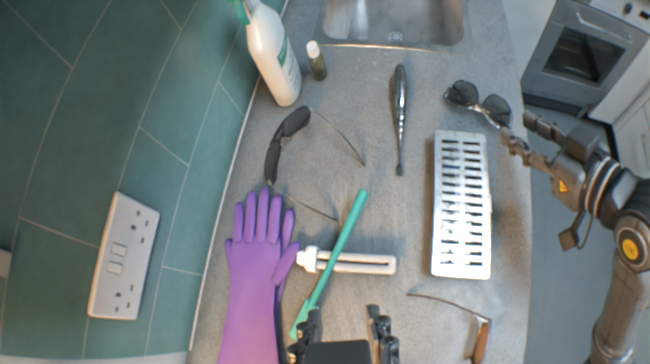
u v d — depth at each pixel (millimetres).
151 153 339
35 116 168
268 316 410
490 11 525
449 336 352
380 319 200
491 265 368
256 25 404
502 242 374
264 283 430
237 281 441
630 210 148
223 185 523
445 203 419
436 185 400
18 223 154
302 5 665
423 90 497
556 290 990
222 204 520
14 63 135
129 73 284
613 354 194
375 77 532
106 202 270
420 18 791
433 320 367
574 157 229
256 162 533
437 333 358
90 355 231
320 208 470
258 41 417
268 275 433
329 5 645
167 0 321
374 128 495
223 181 522
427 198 430
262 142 545
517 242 366
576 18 722
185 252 425
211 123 467
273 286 425
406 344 365
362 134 497
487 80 471
